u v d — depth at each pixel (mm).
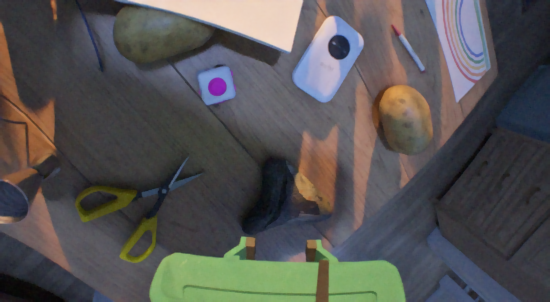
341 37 292
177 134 291
